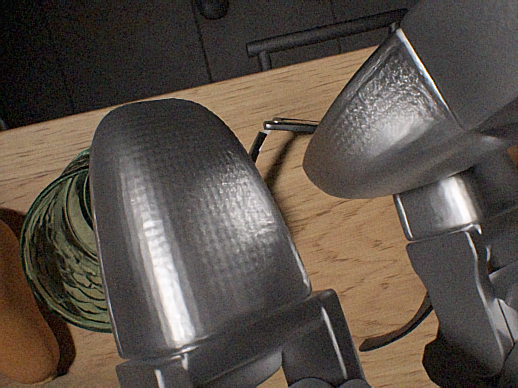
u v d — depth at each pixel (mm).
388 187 68
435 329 375
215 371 57
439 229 92
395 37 56
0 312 272
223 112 317
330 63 322
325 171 73
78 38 1077
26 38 1061
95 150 65
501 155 96
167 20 1098
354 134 66
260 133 275
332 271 352
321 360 69
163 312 56
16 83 1076
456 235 88
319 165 74
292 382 75
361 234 349
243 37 1131
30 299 295
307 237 344
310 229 343
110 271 62
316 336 68
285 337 63
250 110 320
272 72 317
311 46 1159
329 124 69
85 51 1084
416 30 54
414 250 96
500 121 54
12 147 301
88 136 307
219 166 64
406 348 374
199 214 60
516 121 57
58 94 1094
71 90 1096
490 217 90
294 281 63
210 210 60
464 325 91
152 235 58
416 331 373
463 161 61
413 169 62
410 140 60
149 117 64
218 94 314
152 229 58
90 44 1083
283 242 65
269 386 362
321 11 1147
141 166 60
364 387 60
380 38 1181
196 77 1133
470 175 90
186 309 56
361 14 1162
